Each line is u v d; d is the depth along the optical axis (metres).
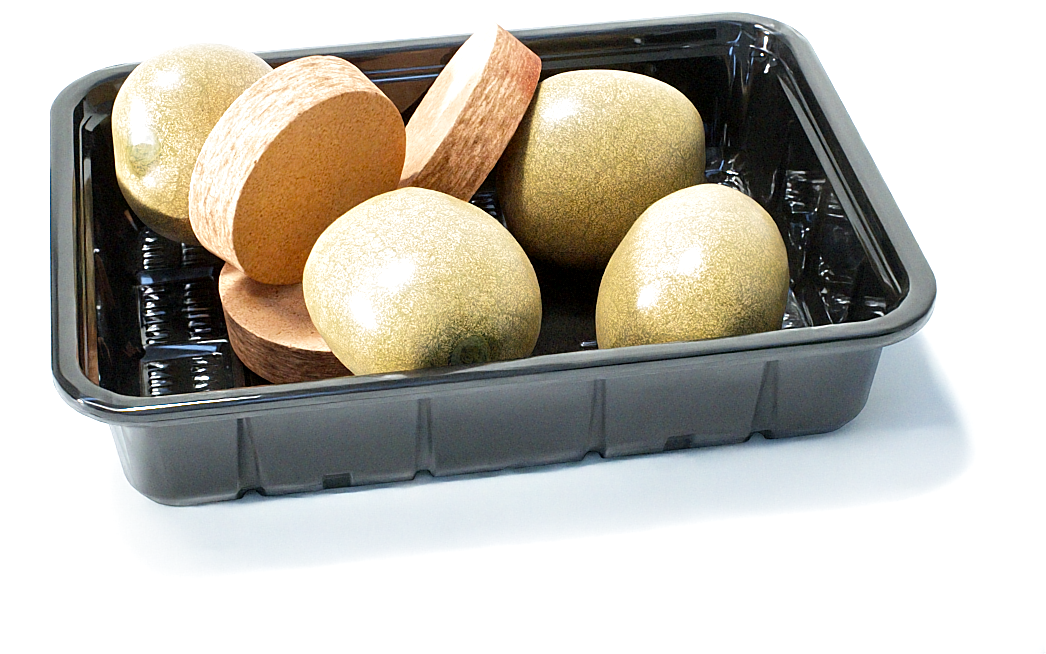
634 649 0.446
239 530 0.474
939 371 0.517
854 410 0.493
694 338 0.472
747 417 0.486
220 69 0.513
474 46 0.536
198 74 0.509
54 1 0.654
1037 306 0.536
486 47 0.522
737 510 0.479
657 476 0.488
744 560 0.467
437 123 0.524
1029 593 0.459
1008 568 0.465
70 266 0.483
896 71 0.622
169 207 0.509
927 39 0.636
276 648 0.447
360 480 0.480
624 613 0.455
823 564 0.466
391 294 0.456
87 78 0.545
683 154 0.522
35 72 0.622
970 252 0.554
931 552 0.469
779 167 0.555
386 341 0.457
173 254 0.552
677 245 0.474
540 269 0.547
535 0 0.654
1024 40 0.636
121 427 0.461
